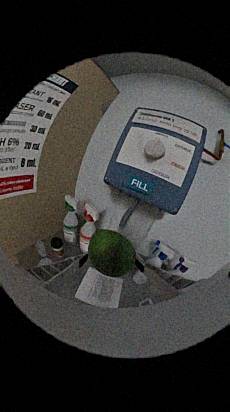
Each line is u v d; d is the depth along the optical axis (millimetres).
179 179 199
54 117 129
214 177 254
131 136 209
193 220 322
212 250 304
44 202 304
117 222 440
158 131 184
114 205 425
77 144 337
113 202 423
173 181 205
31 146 124
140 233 413
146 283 346
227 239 263
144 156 213
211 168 250
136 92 231
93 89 134
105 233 107
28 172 166
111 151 372
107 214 449
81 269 298
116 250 84
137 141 208
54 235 373
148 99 237
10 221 111
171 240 371
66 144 280
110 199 425
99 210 461
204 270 333
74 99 126
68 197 328
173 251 272
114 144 360
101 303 184
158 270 69
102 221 471
